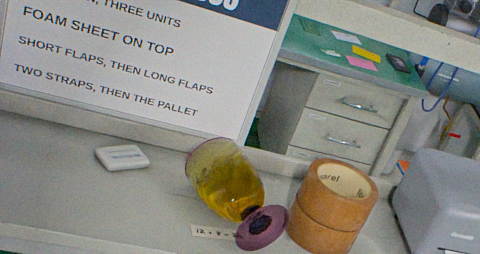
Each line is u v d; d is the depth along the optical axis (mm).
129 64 969
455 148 4261
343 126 3233
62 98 980
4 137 964
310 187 1008
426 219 1080
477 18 3471
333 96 3127
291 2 960
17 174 919
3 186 893
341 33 3261
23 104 1005
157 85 995
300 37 3040
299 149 3263
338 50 3099
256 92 1033
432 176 1095
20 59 935
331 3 978
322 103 3138
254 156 1134
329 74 3032
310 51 2969
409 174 1156
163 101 1012
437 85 3567
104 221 917
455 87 3588
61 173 955
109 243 895
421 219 1094
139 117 1020
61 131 1023
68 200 920
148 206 974
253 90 1029
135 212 955
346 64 3017
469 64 1081
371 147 3334
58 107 1018
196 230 975
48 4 899
